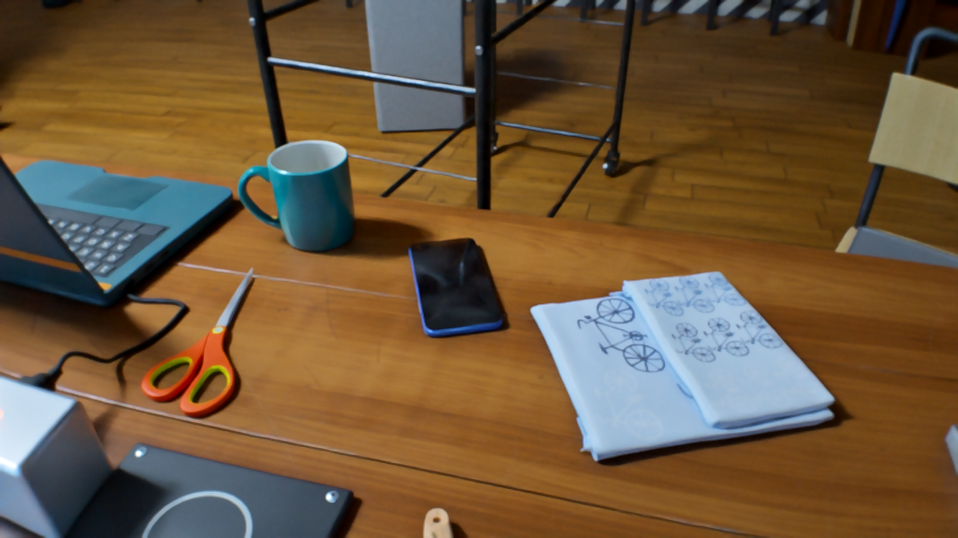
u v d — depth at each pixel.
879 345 0.599
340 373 0.575
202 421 0.532
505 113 3.020
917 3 3.544
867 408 0.536
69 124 2.966
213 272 0.701
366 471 0.491
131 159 2.649
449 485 0.481
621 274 0.693
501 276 0.691
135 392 0.558
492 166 2.582
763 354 0.568
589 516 0.459
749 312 0.612
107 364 0.586
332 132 2.854
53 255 0.601
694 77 3.380
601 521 0.456
